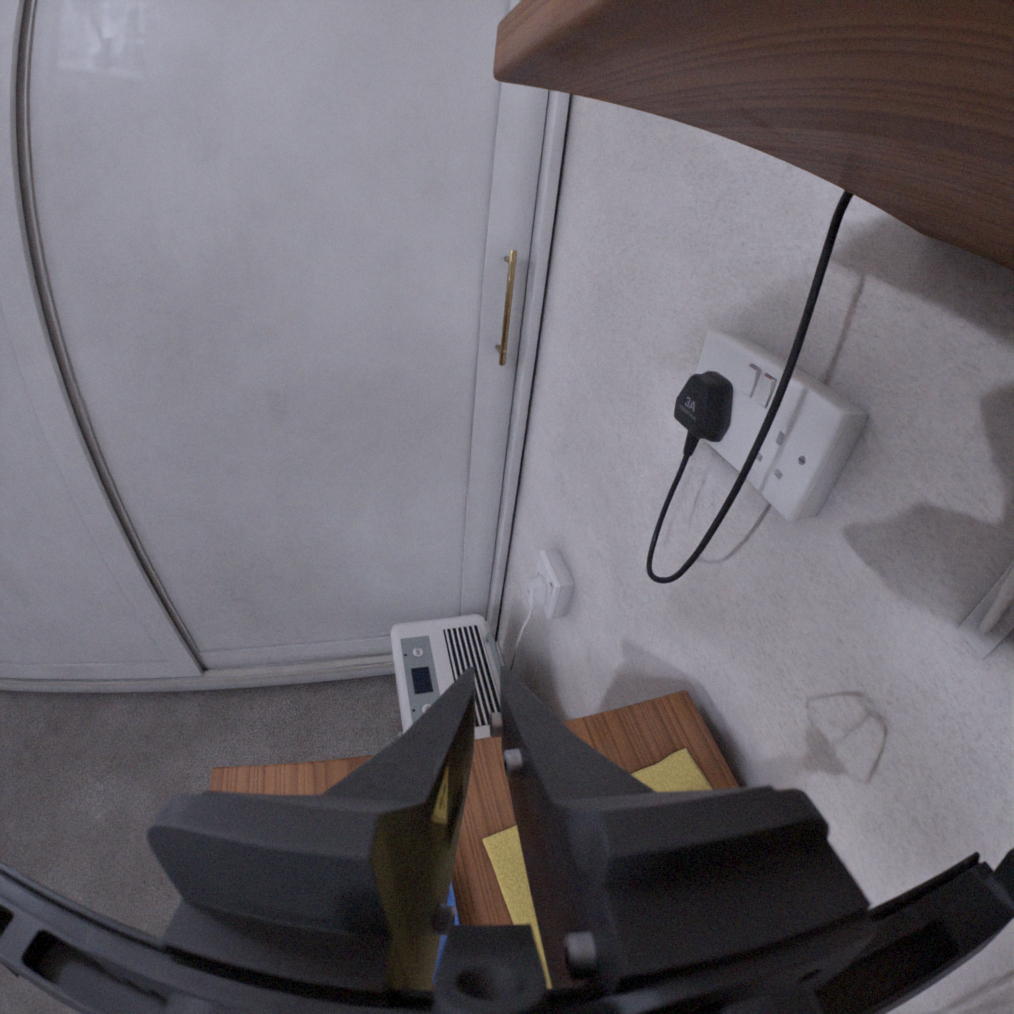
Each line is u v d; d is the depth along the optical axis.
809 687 0.299
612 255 0.524
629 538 0.564
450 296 0.743
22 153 0.364
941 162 0.065
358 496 0.951
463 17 0.459
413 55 0.485
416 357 0.797
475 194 0.644
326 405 0.809
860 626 0.256
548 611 0.775
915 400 0.207
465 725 0.094
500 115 0.564
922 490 0.209
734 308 0.346
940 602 0.199
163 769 0.979
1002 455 0.158
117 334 0.612
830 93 0.059
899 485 0.225
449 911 0.067
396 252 0.674
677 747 0.371
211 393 0.731
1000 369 0.152
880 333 0.223
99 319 0.585
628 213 0.473
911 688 0.214
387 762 0.072
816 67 0.050
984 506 0.171
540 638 0.936
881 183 0.113
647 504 0.518
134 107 0.409
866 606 0.252
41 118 0.349
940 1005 0.111
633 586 0.562
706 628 0.425
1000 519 0.162
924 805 0.190
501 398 0.883
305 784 0.318
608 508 0.612
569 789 0.065
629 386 0.530
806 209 0.253
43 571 0.803
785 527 0.323
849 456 0.260
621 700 0.606
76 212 0.469
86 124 0.392
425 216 0.649
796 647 0.313
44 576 0.811
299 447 0.846
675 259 0.410
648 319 0.473
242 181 0.539
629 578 0.570
